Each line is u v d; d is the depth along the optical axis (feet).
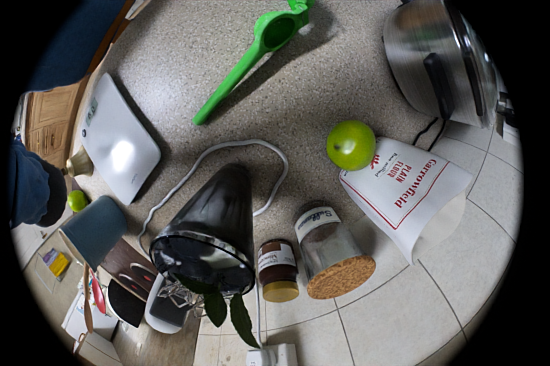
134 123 0.529
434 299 0.226
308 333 0.528
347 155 0.497
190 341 0.814
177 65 0.489
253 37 0.461
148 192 0.749
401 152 0.440
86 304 0.225
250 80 0.549
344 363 0.279
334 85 0.557
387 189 0.421
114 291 1.308
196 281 0.242
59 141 2.005
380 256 0.605
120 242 0.989
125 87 0.487
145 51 0.421
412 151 0.396
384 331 0.301
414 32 0.186
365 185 0.520
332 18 0.398
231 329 0.800
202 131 0.631
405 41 0.261
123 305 1.275
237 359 0.542
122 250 1.043
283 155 0.673
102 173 0.619
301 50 0.491
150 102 0.548
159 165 0.686
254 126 0.634
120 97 0.461
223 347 0.670
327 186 0.767
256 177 0.734
